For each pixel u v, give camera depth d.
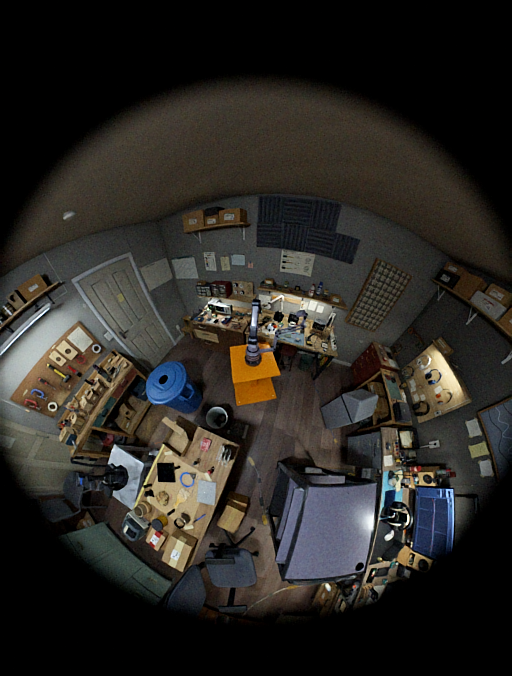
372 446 0.899
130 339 1.495
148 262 1.361
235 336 1.836
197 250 1.488
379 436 0.874
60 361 0.501
